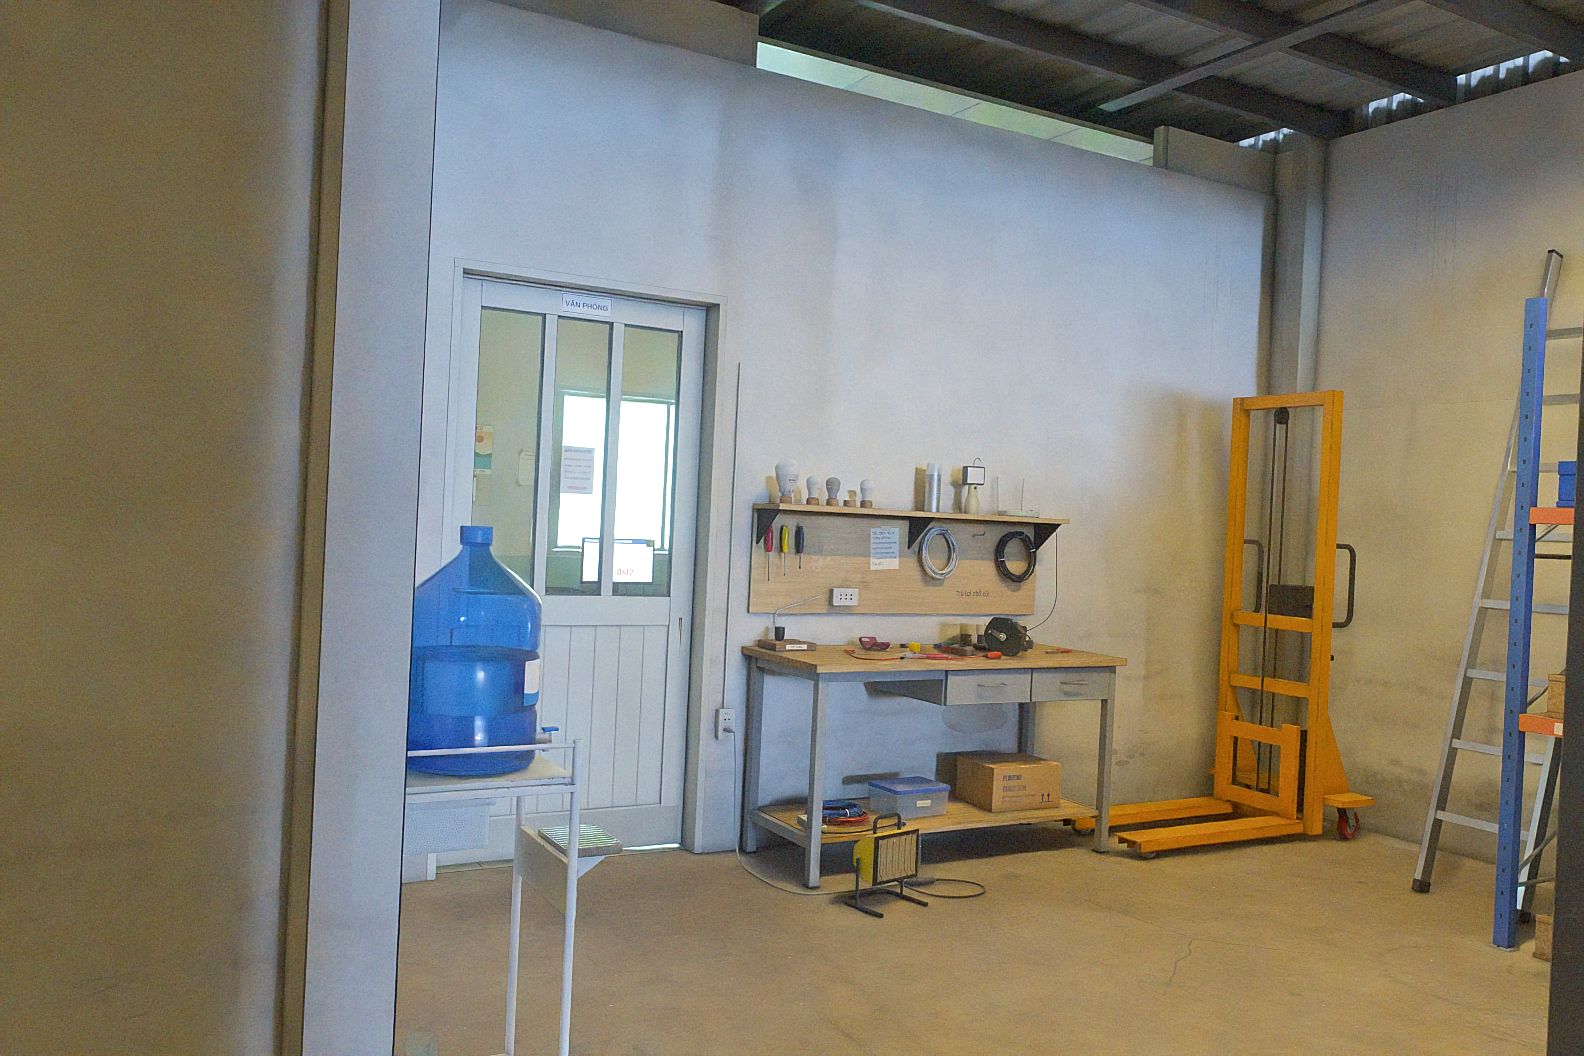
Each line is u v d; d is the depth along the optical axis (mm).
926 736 5314
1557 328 5066
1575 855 2044
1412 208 5648
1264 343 6275
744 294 4824
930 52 5492
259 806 2155
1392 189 5739
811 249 4966
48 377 1983
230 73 2100
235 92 2104
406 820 2540
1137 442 5868
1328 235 6027
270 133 2133
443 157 4245
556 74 4432
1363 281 5851
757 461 4874
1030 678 4860
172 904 2092
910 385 5219
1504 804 4109
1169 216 5928
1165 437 5956
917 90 5451
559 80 4438
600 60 4510
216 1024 2132
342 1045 2040
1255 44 4897
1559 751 4472
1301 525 6047
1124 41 5266
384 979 2070
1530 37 4729
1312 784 5432
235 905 2141
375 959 2062
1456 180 5469
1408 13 4905
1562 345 5047
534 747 2300
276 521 2154
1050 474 5610
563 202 4458
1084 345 5687
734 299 4803
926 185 5232
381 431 2042
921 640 5285
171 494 2073
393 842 2071
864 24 5218
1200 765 6138
